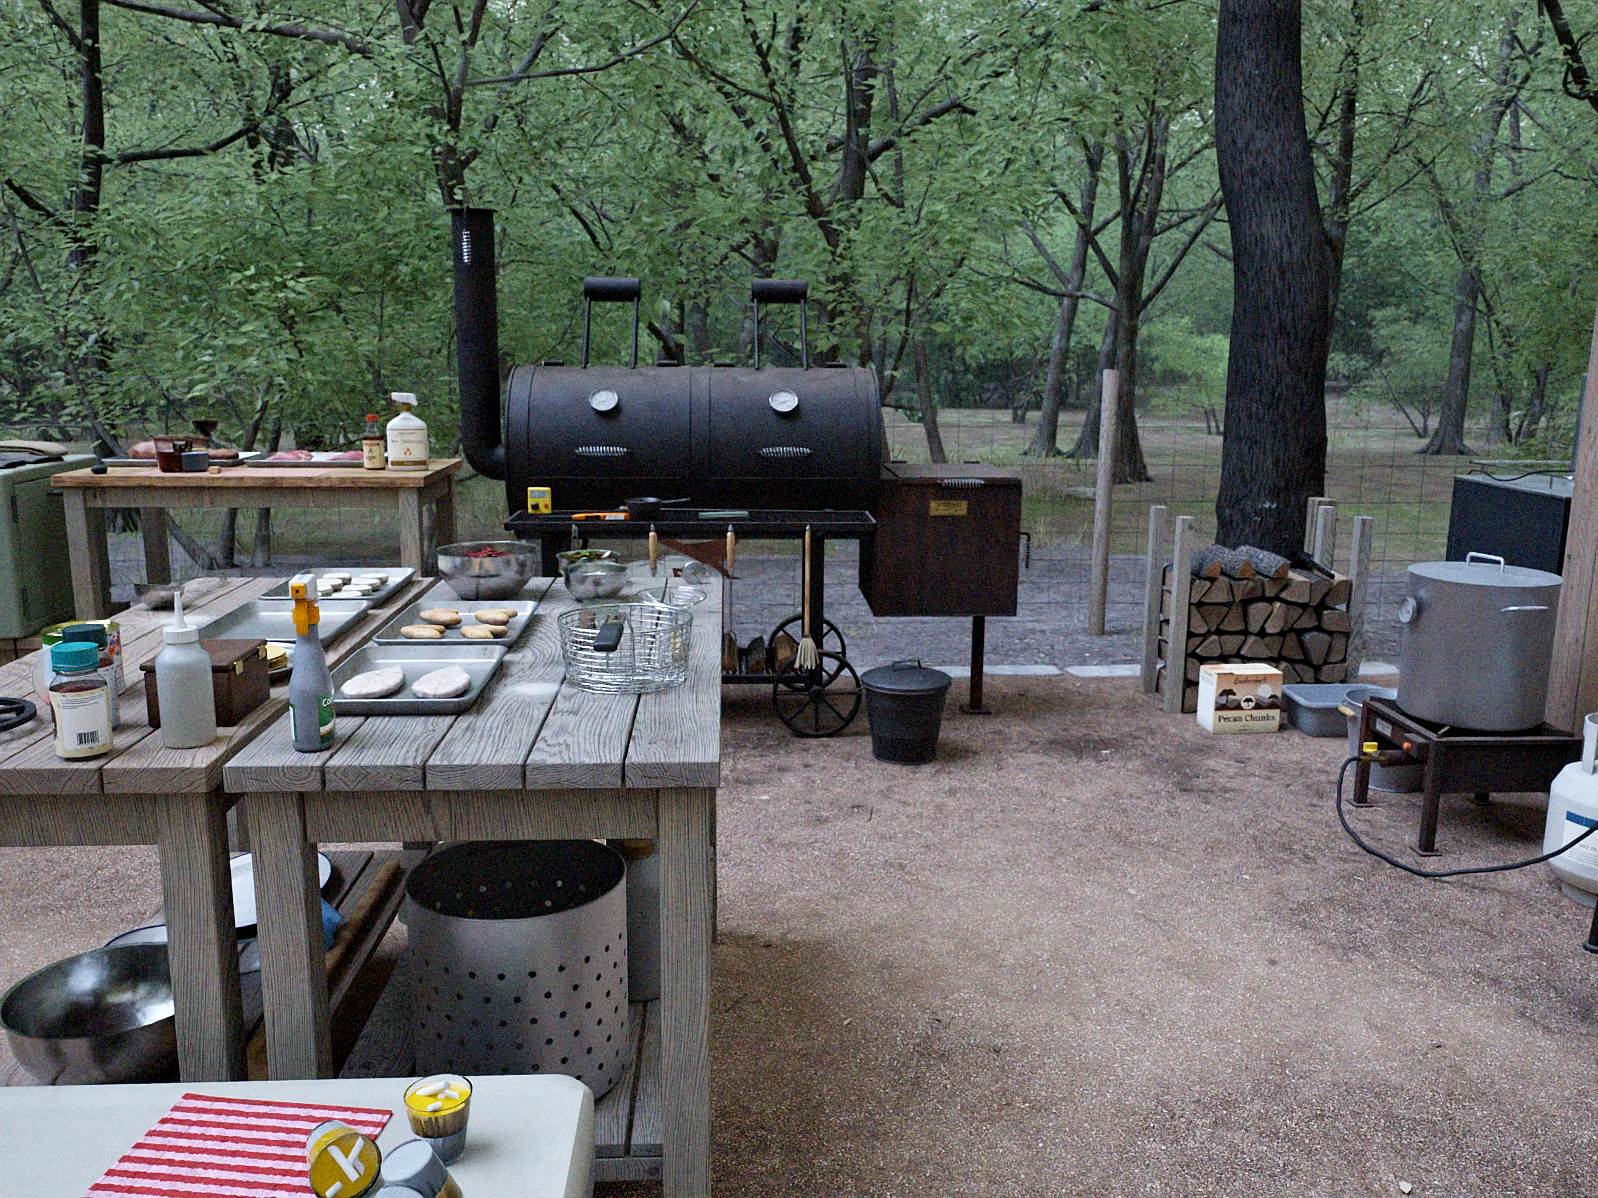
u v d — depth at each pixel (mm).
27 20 6276
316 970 1723
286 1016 1709
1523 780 3537
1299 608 4841
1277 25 5703
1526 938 3054
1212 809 3881
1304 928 3096
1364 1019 2681
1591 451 3785
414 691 1909
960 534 4495
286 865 1668
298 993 1704
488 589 2580
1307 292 5527
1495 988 2815
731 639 4919
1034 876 3383
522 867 2131
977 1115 2337
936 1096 2394
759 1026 2633
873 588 4515
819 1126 2300
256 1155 1475
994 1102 2377
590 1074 1913
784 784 4065
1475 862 3501
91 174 8700
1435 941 3035
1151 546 5060
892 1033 2611
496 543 2739
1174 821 3780
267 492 4384
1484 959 2948
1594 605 3774
